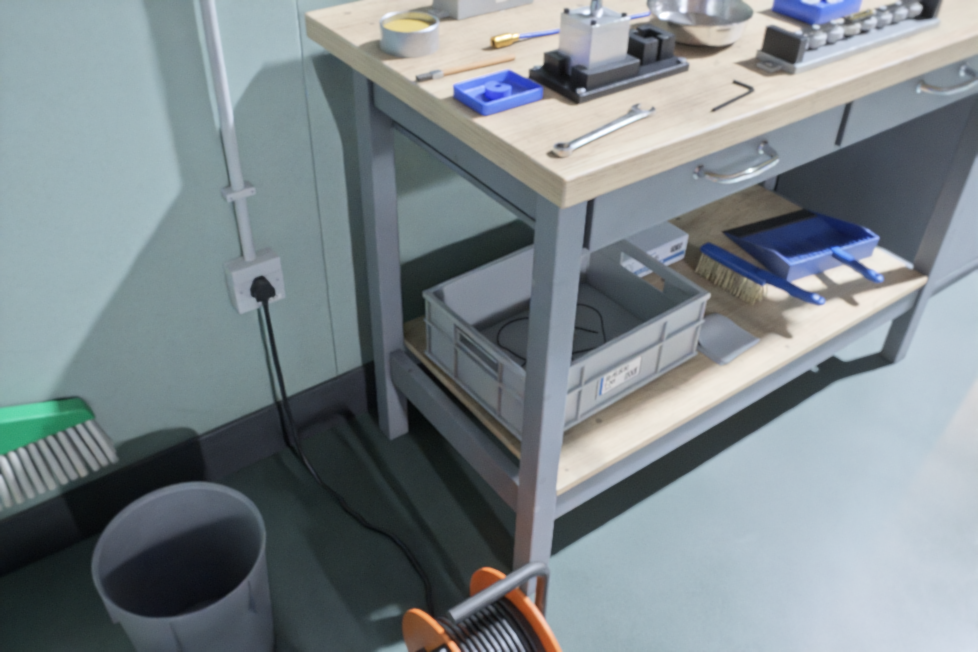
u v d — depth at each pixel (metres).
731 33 1.196
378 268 1.538
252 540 1.375
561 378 1.227
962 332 2.110
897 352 1.992
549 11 1.325
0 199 1.205
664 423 1.506
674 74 1.145
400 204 1.638
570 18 1.072
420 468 1.745
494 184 1.154
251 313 1.566
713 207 2.061
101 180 1.277
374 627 1.469
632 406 1.537
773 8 1.343
